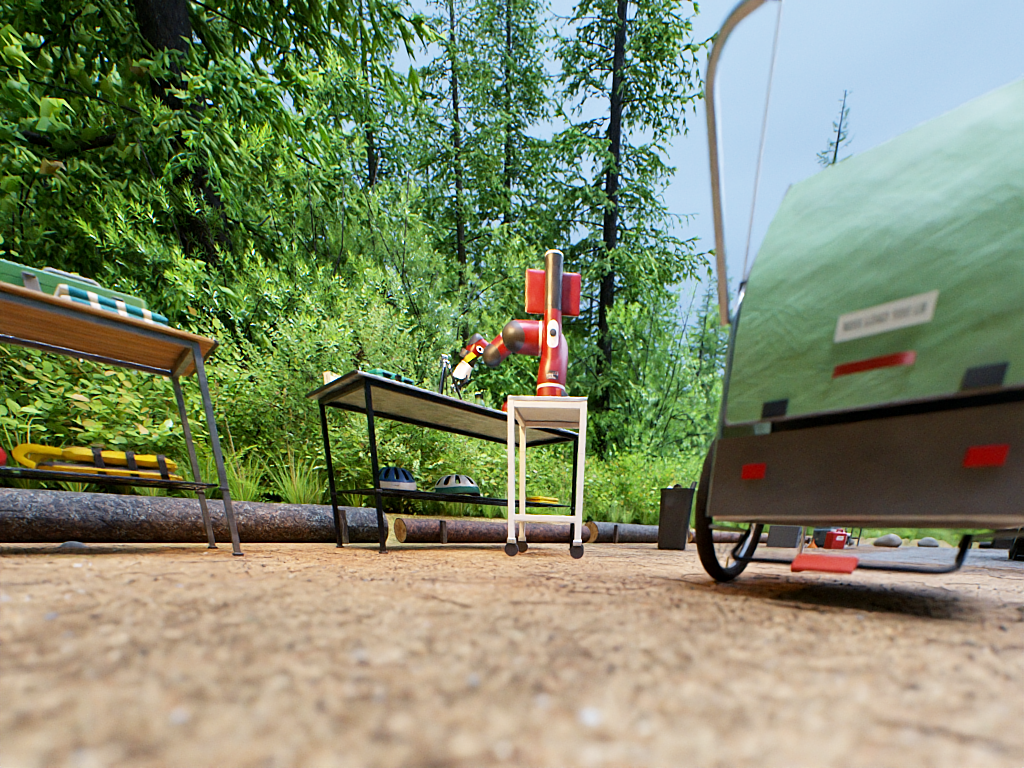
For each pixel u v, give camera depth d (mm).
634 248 9864
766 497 943
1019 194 621
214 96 4950
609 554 2647
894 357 704
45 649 455
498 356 2364
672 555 2822
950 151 700
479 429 2662
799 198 872
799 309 814
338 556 1766
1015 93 681
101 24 4224
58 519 1913
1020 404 667
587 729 317
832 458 848
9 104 3292
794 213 855
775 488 928
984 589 1400
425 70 6533
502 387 7279
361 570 1303
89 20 3934
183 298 3585
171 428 3082
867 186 773
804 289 808
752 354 881
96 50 4345
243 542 2495
